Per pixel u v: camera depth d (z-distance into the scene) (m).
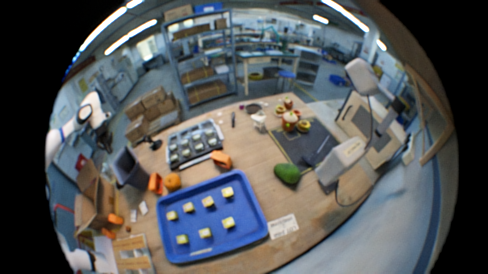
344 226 0.378
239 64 3.204
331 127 0.703
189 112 1.952
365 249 0.155
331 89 2.524
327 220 0.396
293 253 0.348
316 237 0.370
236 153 0.540
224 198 0.444
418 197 0.099
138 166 0.371
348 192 0.445
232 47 1.345
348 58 4.548
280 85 2.396
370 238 0.175
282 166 0.440
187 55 1.243
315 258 0.285
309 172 0.494
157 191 0.447
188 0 1.434
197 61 3.891
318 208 0.421
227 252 0.354
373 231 0.189
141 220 0.381
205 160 0.524
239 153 0.540
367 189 0.445
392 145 0.378
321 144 0.548
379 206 0.272
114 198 0.412
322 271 0.194
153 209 0.411
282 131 0.600
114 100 2.321
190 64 3.749
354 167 0.504
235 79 1.856
